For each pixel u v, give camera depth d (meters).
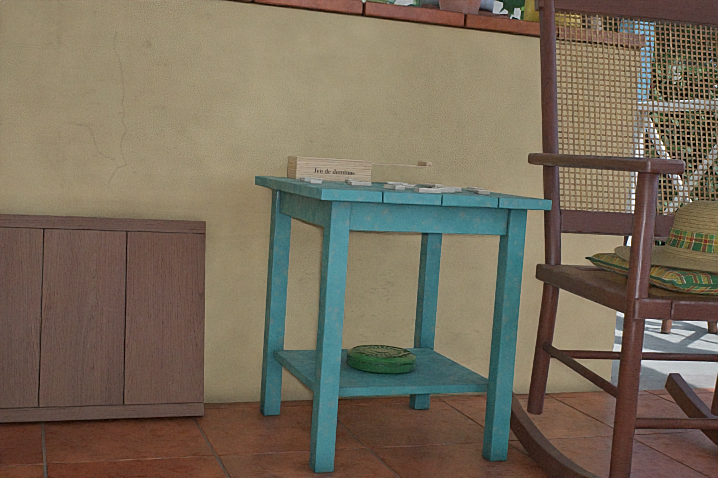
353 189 1.776
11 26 2.026
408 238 2.397
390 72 2.330
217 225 2.227
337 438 2.055
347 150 2.315
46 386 2.027
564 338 2.589
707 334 3.693
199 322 2.154
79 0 2.066
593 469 1.960
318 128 2.284
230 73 2.196
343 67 2.288
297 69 2.249
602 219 2.031
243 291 2.266
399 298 2.407
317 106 2.276
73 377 2.048
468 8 2.407
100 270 2.091
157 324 2.121
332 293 1.796
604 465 1.991
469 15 2.370
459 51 2.386
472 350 2.496
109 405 2.069
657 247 1.919
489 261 2.483
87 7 2.074
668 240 1.796
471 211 1.892
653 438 2.216
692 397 2.279
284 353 2.148
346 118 2.305
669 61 4.637
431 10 2.334
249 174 2.239
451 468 1.908
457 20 2.361
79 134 2.098
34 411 2.014
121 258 2.109
